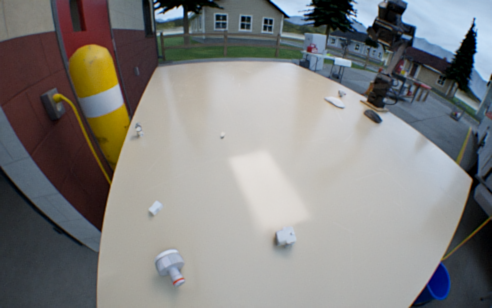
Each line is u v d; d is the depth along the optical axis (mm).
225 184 343
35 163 370
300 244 251
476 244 693
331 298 181
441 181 364
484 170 690
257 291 195
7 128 254
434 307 482
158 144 433
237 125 523
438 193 325
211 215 287
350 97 876
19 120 298
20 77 279
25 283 460
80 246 818
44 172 412
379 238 248
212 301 182
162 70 1122
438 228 242
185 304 175
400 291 166
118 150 610
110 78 470
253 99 697
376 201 316
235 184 345
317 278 207
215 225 273
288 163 401
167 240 245
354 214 293
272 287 200
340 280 200
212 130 495
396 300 157
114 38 1220
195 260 225
